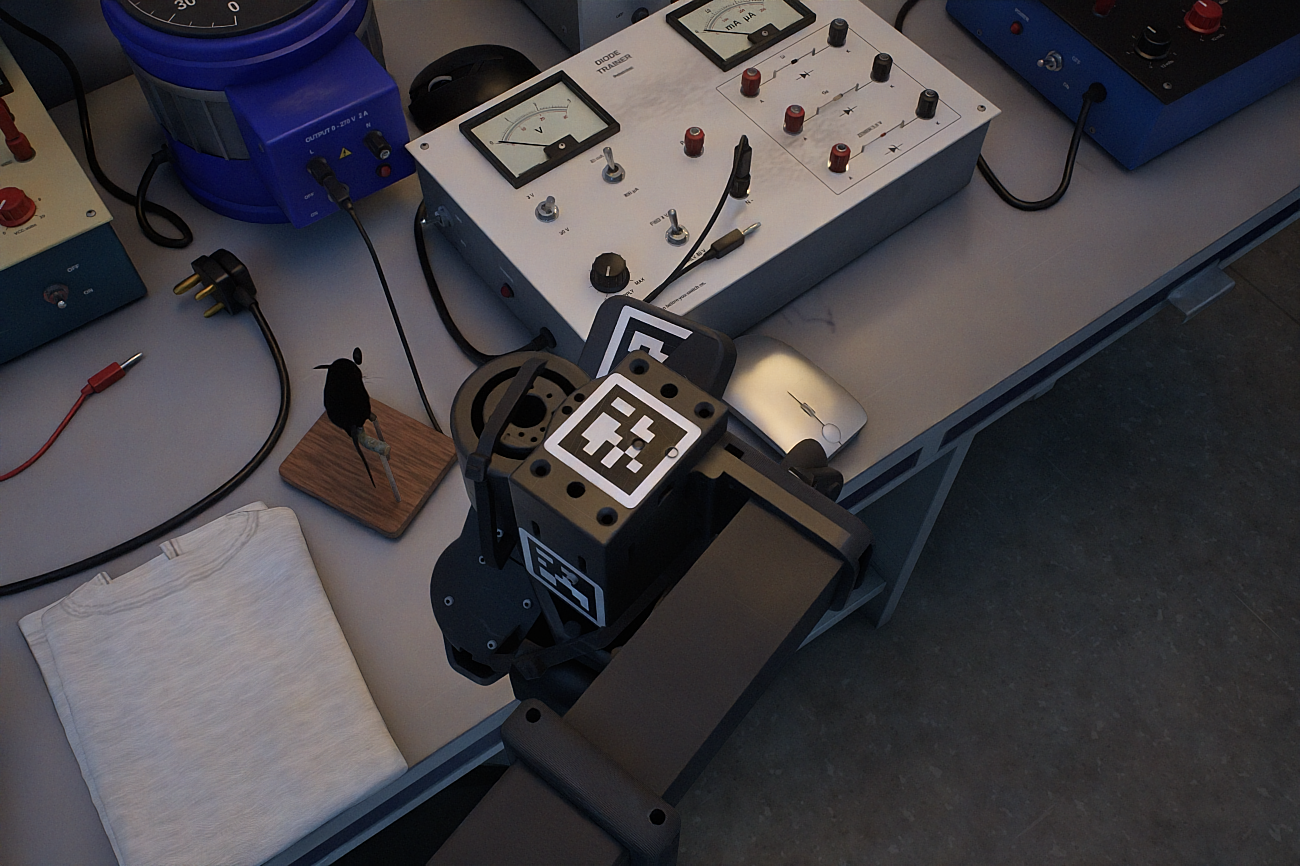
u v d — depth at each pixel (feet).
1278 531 5.095
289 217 2.602
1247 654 4.811
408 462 2.449
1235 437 5.334
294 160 2.464
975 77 3.090
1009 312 2.702
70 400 2.568
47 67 2.984
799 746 4.609
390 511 2.391
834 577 1.014
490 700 2.233
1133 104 2.784
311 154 2.480
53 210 2.476
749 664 0.967
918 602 4.919
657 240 2.473
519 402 1.120
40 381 2.593
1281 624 4.878
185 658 2.242
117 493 2.453
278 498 2.449
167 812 2.095
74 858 2.084
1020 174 2.918
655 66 2.737
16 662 2.266
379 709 2.223
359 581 2.355
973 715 4.676
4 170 2.532
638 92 2.694
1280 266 5.836
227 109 2.537
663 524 1.071
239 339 2.653
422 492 2.413
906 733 4.638
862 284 2.741
